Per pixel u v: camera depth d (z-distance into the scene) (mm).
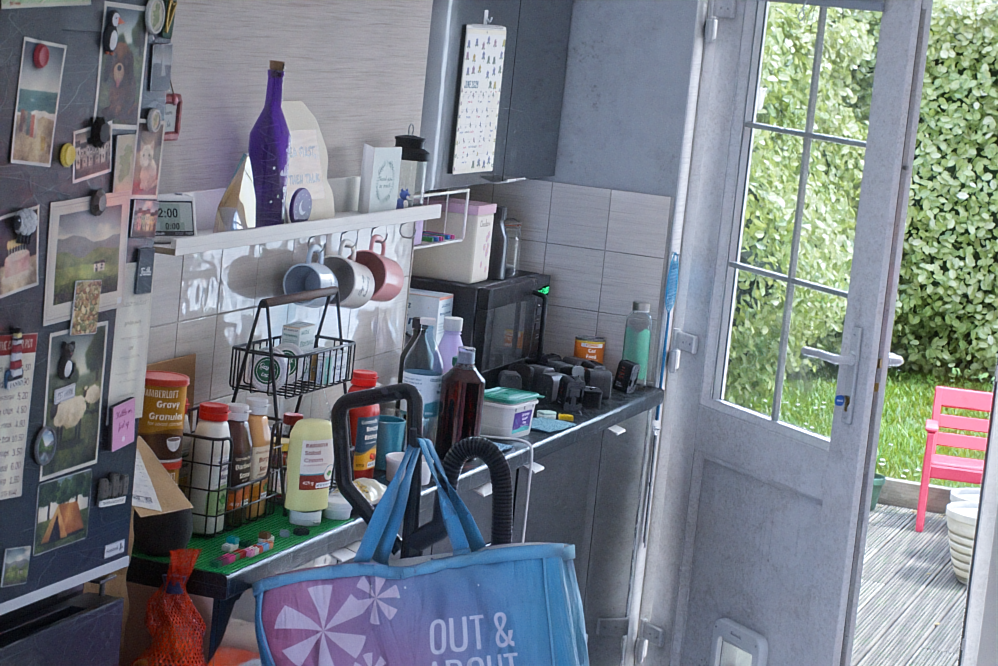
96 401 3283
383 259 4900
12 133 2986
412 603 3834
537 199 6320
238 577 3927
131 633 3953
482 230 5802
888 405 12442
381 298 4940
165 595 3865
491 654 3790
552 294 6330
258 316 4325
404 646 3826
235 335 4519
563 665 3767
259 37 4455
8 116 2971
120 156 3243
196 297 4344
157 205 3363
